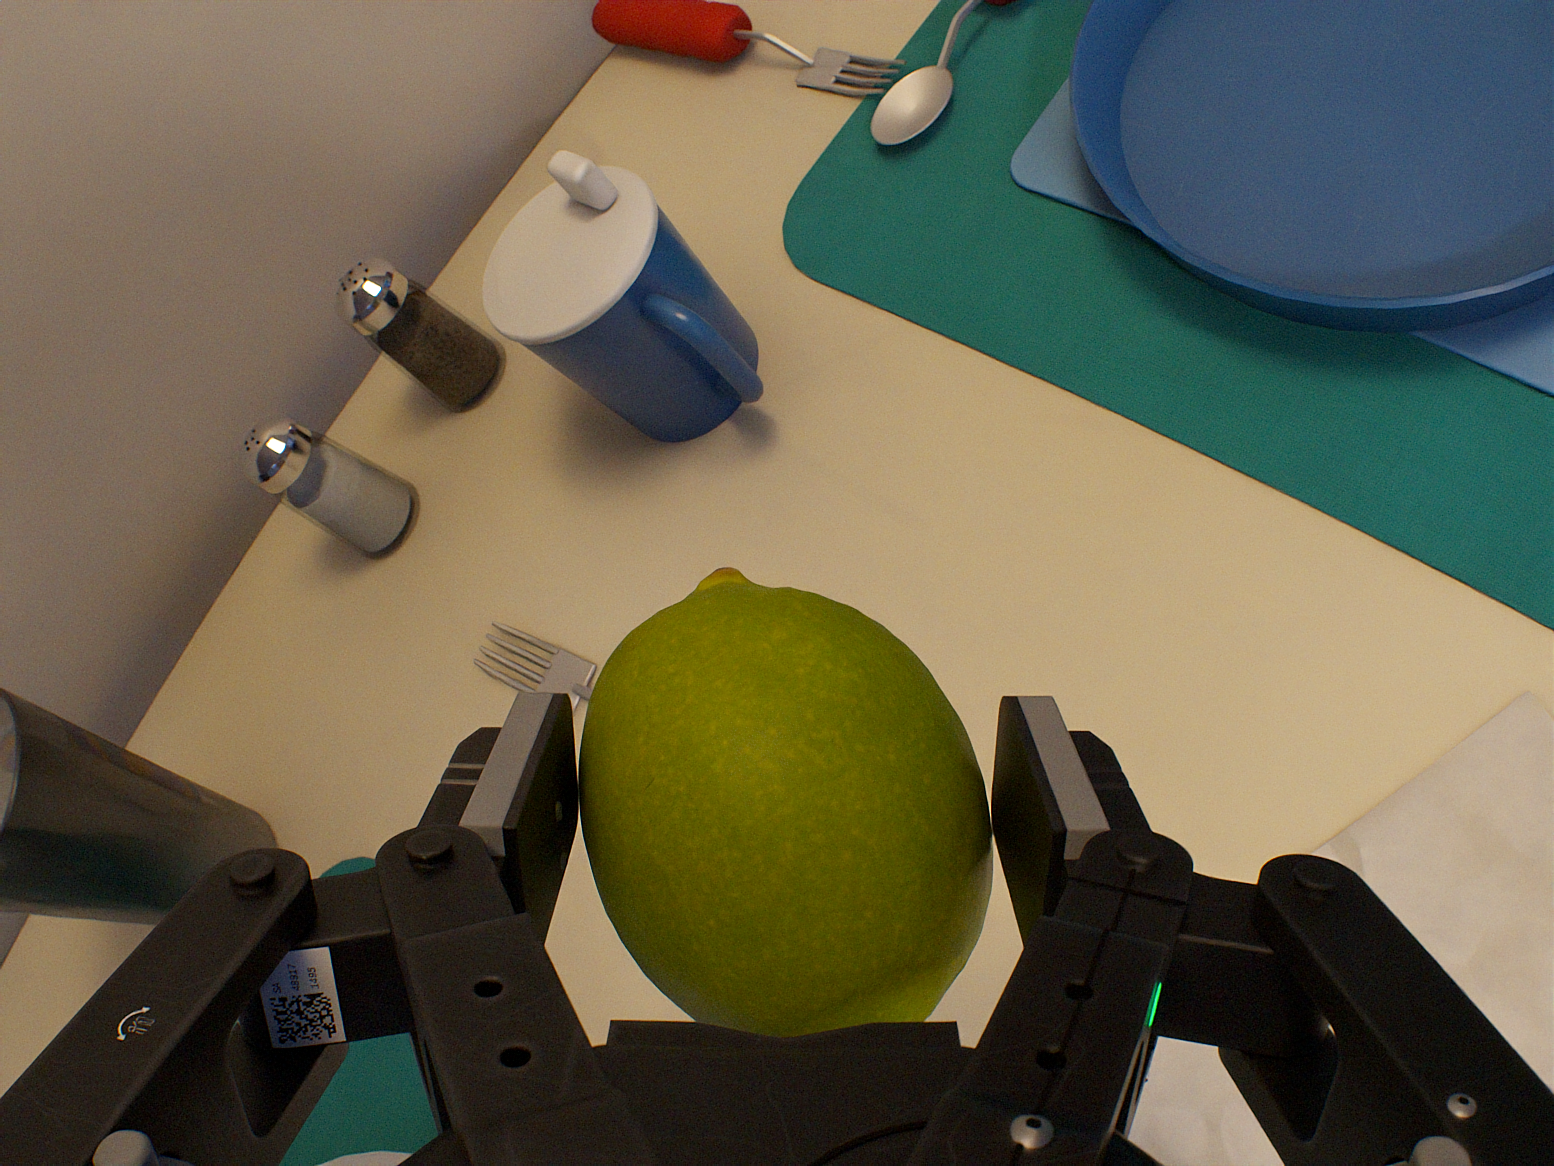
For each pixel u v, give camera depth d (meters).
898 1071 0.097
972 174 0.476
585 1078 0.087
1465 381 0.356
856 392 0.464
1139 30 0.450
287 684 0.552
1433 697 0.331
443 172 0.622
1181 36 0.444
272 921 0.111
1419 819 0.319
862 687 0.153
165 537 0.599
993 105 0.485
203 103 0.508
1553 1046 0.281
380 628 0.535
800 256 0.500
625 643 0.166
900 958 0.148
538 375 0.548
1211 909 0.124
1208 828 0.348
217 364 0.578
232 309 0.570
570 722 0.166
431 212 0.628
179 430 0.578
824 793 0.145
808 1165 0.087
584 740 0.164
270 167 0.549
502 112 0.629
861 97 0.523
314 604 0.563
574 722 0.467
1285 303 0.365
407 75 0.578
